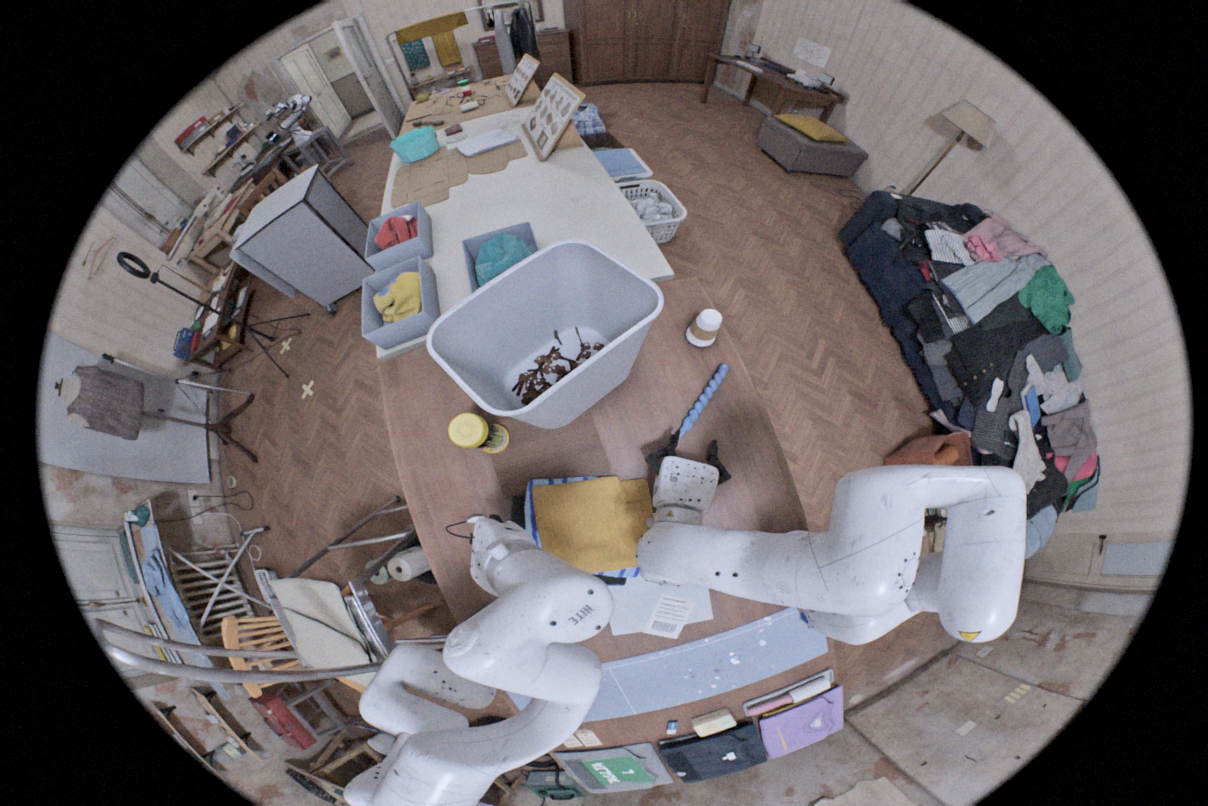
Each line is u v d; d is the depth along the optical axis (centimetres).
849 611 19.8
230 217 111.7
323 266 124.3
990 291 90.6
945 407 132.7
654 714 59.6
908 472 21.4
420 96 105.4
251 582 128.9
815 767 76.3
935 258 109.5
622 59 176.9
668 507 54.5
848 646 126.7
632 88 216.7
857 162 159.0
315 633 46.6
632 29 127.1
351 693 117.0
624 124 195.3
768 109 198.8
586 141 173.0
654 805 77.6
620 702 60.3
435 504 69.8
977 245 88.1
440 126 100.2
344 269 135.0
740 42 130.2
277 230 85.2
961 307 103.5
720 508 69.8
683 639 64.2
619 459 71.7
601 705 60.1
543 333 69.8
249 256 86.1
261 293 168.5
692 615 65.3
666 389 74.4
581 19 105.4
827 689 58.6
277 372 155.2
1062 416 80.3
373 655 48.0
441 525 68.9
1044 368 86.6
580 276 56.8
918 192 135.7
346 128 229.2
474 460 71.6
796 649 62.5
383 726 23.6
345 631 47.9
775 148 169.2
